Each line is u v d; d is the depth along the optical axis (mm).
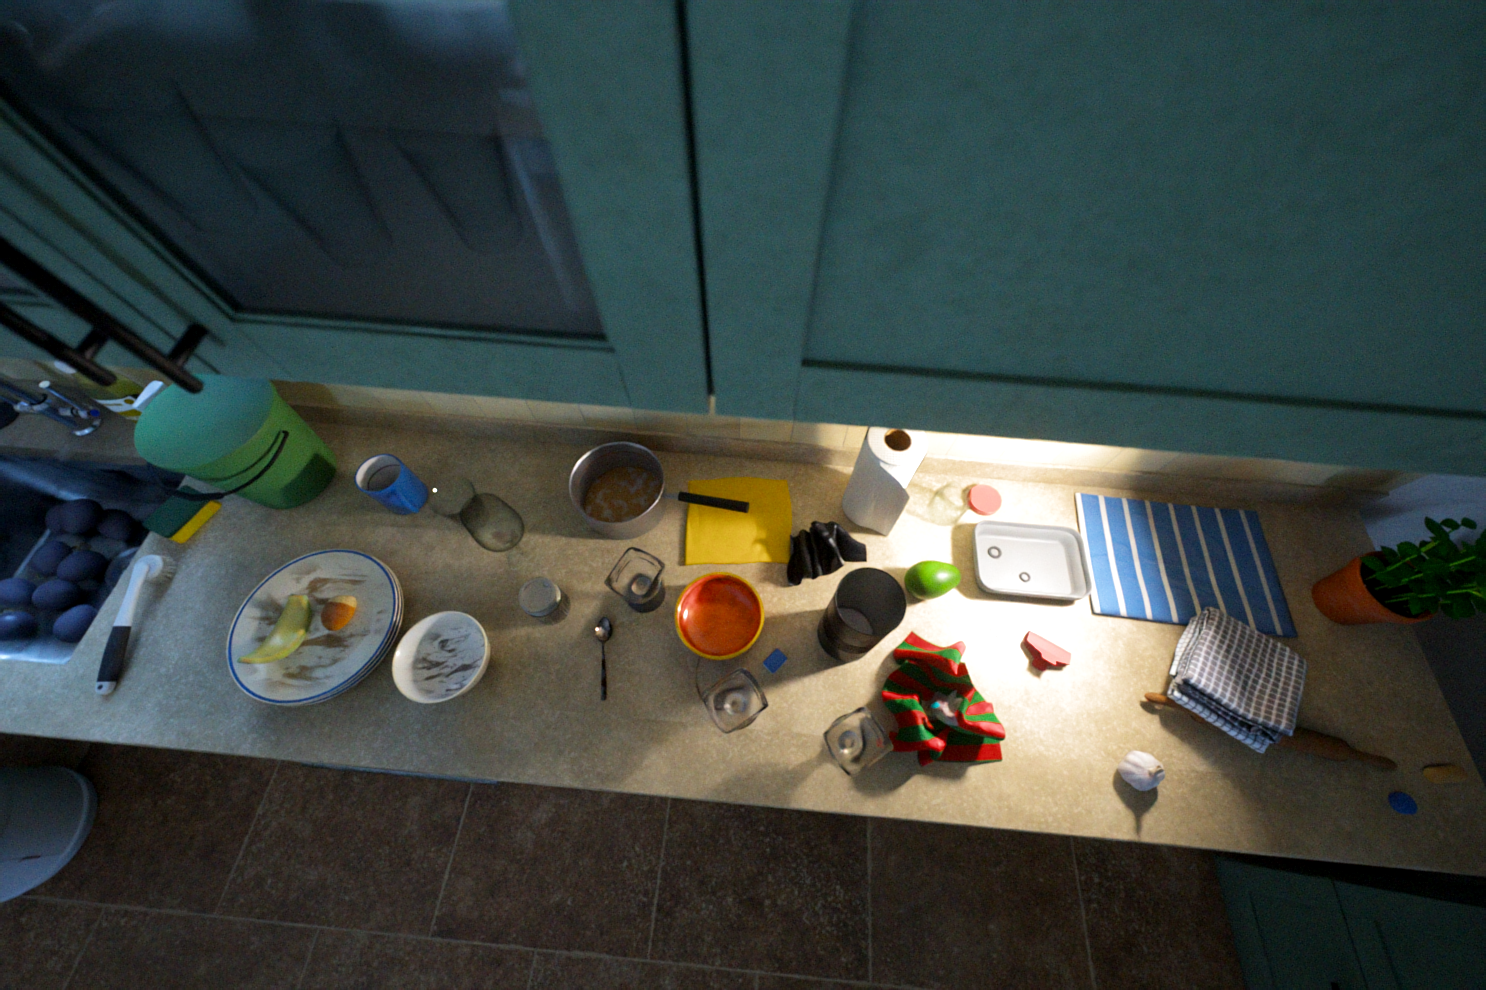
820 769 828
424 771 817
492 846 1549
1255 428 376
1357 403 355
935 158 240
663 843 1562
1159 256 274
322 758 822
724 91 217
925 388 368
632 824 1580
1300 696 785
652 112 226
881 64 211
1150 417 375
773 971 1436
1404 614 868
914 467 829
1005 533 997
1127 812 810
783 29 197
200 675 872
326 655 863
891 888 1522
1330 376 337
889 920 1490
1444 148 220
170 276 334
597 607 934
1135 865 1558
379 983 1410
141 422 852
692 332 339
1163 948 1473
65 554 1157
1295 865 1565
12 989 1391
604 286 312
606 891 1507
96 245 317
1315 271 274
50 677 866
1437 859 790
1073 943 1475
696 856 1547
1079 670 901
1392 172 230
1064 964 1454
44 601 1101
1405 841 800
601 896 1502
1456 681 1450
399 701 860
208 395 872
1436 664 1495
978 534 1001
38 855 1434
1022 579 965
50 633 1119
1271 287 284
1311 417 361
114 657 860
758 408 404
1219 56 200
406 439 1078
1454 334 301
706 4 193
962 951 1462
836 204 264
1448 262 263
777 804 806
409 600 933
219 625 908
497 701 863
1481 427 355
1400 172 229
